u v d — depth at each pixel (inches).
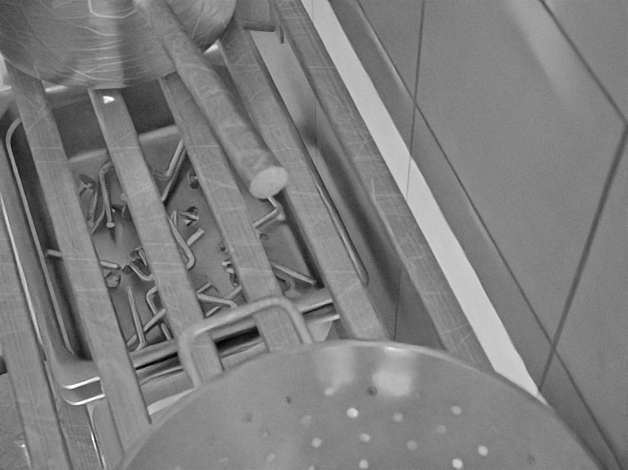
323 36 36.56
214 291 40.95
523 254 25.36
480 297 29.31
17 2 29.64
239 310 23.05
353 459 23.57
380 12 29.94
